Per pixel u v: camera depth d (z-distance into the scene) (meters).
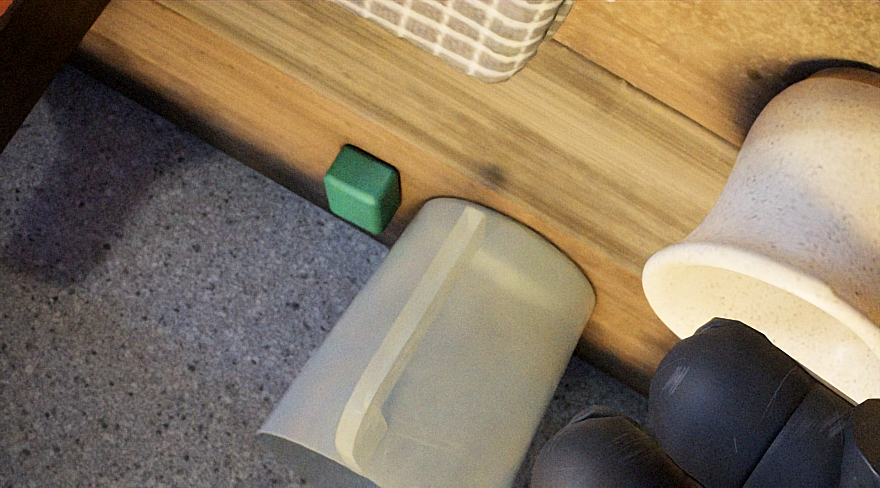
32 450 0.735
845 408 0.174
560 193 0.599
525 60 0.386
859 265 0.379
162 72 0.708
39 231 0.758
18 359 0.743
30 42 0.561
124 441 0.745
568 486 0.195
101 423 0.744
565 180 0.585
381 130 0.637
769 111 0.411
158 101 0.752
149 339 0.757
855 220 0.383
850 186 0.385
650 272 0.406
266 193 0.783
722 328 0.180
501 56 0.381
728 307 0.439
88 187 0.767
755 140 0.409
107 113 0.776
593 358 0.774
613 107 0.508
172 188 0.775
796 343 0.440
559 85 0.513
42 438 0.738
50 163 0.766
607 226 0.606
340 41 0.570
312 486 0.757
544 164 0.581
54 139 0.768
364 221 0.687
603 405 0.792
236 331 0.766
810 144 0.392
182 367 0.757
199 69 0.678
